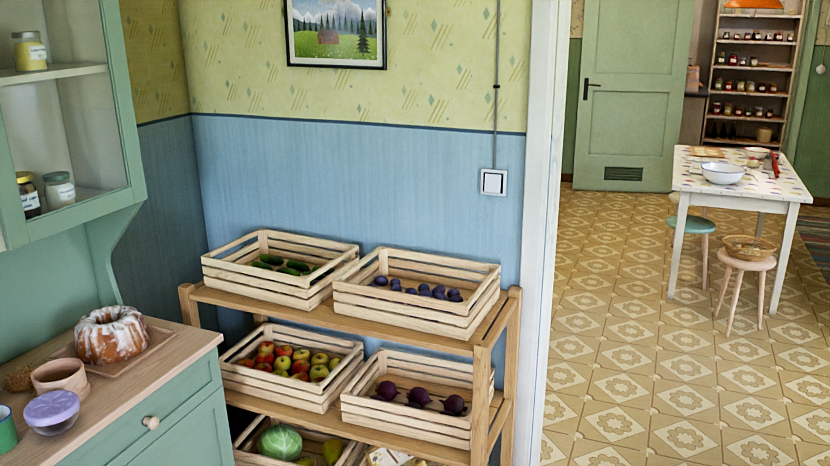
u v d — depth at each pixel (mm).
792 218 3461
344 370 2120
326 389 2015
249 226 2336
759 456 2508
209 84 2199
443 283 2000
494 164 1880
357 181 2091
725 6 3687
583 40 5705
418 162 1982
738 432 2657
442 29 1814
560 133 1922
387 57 1908
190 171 2307
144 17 2011
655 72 5698
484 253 1995
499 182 1881
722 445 2581
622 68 5740
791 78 7492
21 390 1537
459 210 1981
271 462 2164
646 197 5946
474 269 1937
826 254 4531
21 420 1427
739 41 7583
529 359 2038
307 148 2126
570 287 4079
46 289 1761
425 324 1722
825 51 5226
